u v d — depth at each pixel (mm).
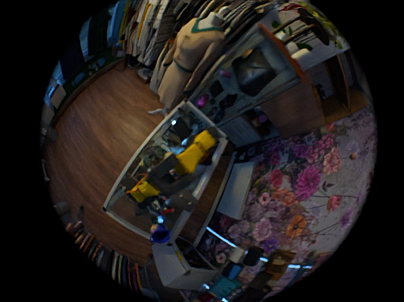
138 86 1403
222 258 688
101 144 920
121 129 1143
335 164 437
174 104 996
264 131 1520
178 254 595
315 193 512
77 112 663
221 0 284
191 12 435
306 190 619
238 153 1985
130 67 1329
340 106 488
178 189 244
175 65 661
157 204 584
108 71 1064
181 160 252
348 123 358
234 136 1919
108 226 592
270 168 1188
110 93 1091
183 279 282
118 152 1056
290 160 991
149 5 281
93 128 866
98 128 921
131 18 396
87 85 764
